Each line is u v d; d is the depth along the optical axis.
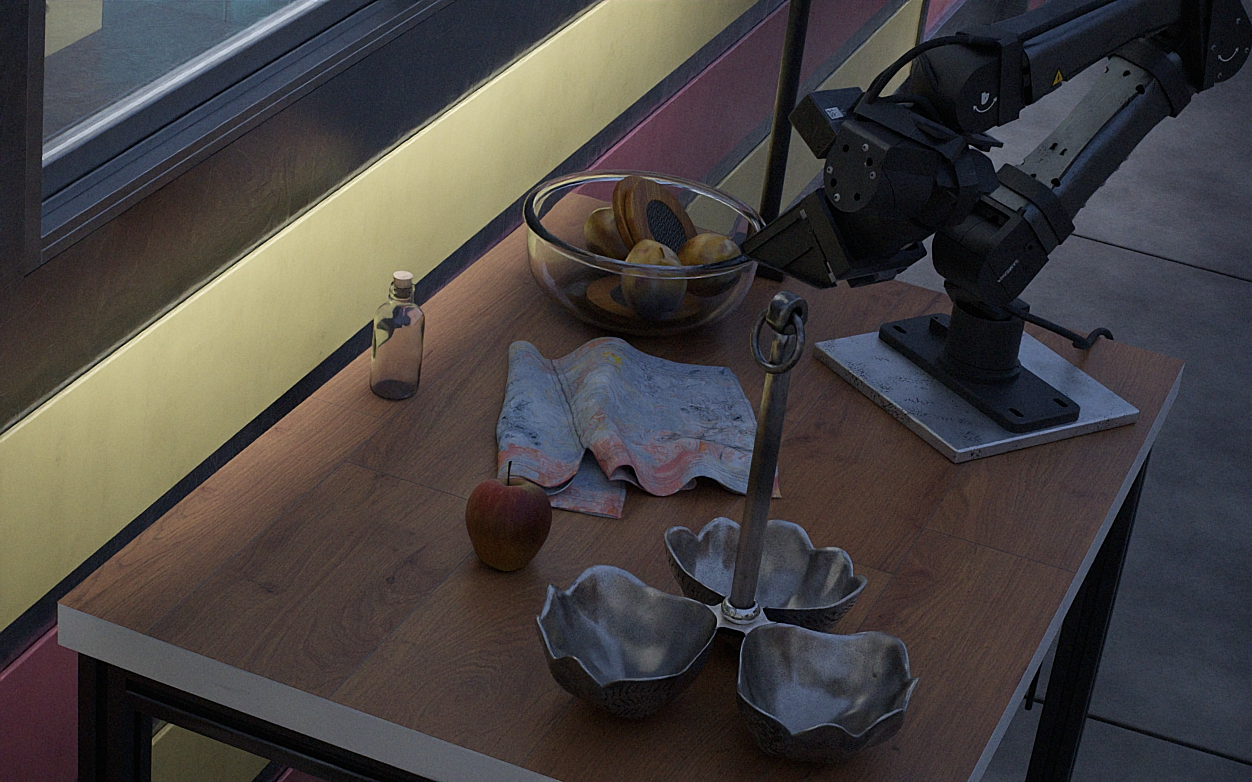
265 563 1.774
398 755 1.634
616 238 2.208
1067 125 2.077
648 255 2.112
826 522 1.915
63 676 1.948
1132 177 4.820
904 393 2.090
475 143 2.476
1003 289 2.060
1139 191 4.761
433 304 2.165
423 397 2.016
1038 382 2.114
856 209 1.931
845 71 3.840
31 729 1.919
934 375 2.121
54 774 1.975
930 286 4.265
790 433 2.033
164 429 2.003
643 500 1.913
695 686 1.701
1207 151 4.996
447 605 1.754
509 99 2.531
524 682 1.682
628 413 2.011
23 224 1.726
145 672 1.692
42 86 1.700
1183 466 3.797
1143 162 4.898
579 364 2.061
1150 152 4.951
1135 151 4.946
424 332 2.116
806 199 2.030
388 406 1.996
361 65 2.187
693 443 1.965
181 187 1.933
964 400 2.092
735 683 1.710
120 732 1.737
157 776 2.163
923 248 2.080
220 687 1.670
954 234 2.059
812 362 2.150
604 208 2.229
